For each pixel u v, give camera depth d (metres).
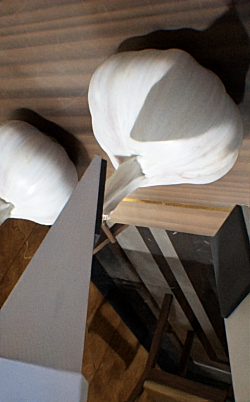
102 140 0.179
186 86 0.157
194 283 2.080
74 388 0.077
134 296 2.517
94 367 2.463
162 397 2.029
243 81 0.180
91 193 0.121
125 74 0.161
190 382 1.976
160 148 0.164
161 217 0.286
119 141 0.171
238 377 0.121
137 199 0.281
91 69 0.209
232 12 0.159
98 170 0.130
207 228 0.275
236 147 0.172
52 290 0.094
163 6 0.168
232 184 0.233
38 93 0.238
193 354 2.908
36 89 0.236
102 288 2.383
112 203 0.163
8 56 0.224
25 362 0.078
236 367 0.123
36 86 0.234
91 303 2.348
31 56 0.218
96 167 0.130
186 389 1.965
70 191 0.254
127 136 0.167
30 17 0.199
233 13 0.159
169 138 0.161
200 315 2.351
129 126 0.164
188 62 0.160
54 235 0.105
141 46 0.187
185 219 0.277
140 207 0.287
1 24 0.209
